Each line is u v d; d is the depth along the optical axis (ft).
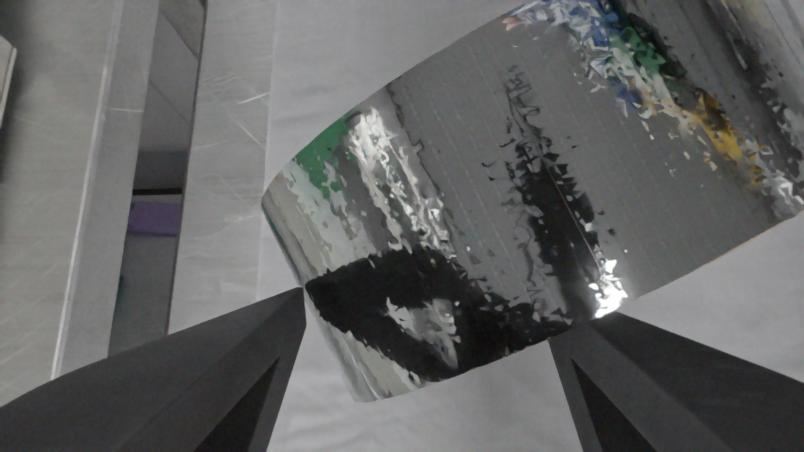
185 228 1.271
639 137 0.336
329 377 1.149
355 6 1.374
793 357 1.070
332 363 1.156
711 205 0.334
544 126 0.340
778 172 0.344
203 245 1.256
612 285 0.333
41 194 1.065
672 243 0.331
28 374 0.976
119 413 0.266
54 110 1.111
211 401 0.319
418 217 0.364
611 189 0.335
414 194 0.363
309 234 0.425
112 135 1.126
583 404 0.399
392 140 0.365
